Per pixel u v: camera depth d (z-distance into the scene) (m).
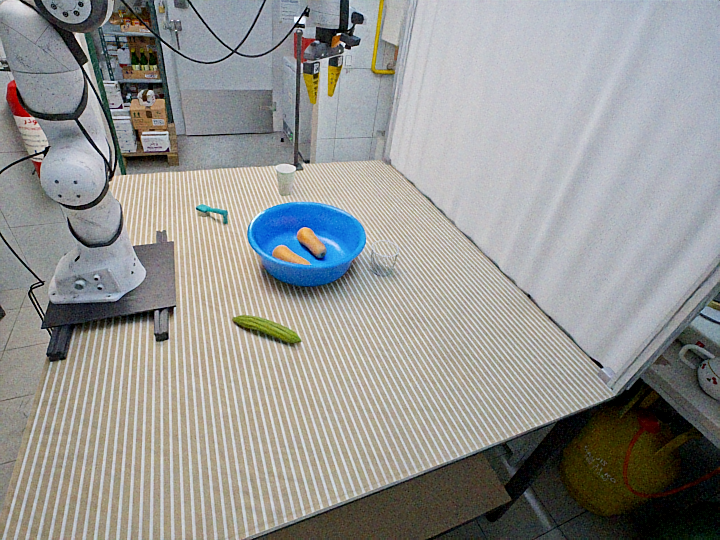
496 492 1.328
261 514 0.654
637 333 0.902
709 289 0.725
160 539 0.611
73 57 0.705
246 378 0.865
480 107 1.290
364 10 1.951
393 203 1.599
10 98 1.532
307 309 1.059
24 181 1.854
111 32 3.479
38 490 0.647
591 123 0.937
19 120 1.579
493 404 0.877
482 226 1.368
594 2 0.889
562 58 0.983
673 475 1.295
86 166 0.750
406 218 1.511
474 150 1.362
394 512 1.246
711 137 0.720
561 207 1.048
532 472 1.205
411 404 0.856
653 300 0.864
